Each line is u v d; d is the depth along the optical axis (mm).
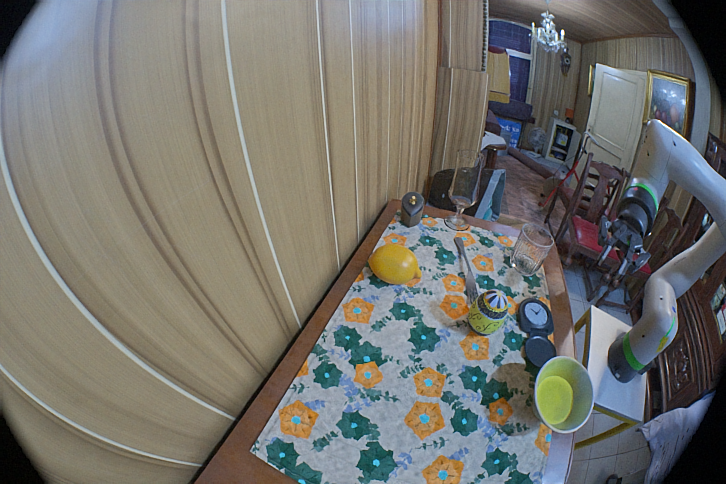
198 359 205
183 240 174
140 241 136
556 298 390
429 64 899
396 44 490
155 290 153
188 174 164
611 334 425
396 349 350
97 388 90
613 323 450
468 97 1142
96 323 101
